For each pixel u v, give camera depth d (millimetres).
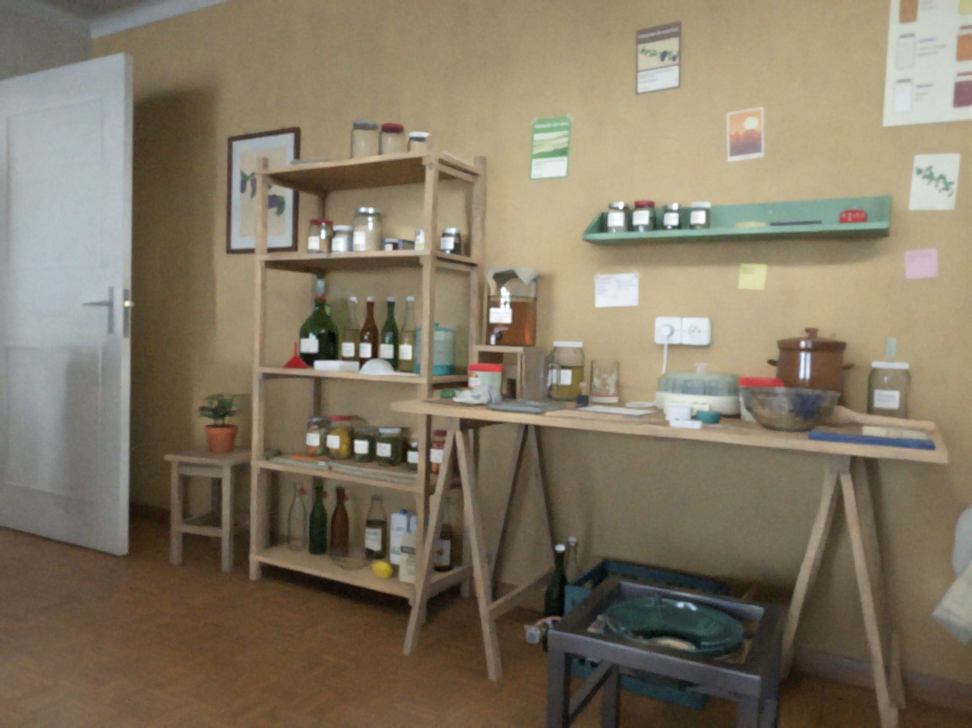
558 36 2543
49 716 1817
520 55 2616
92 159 3077
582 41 2500
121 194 2998
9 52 3494
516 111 2628
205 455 2969
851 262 2112
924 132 2017
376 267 2952
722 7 2272
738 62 2252
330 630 2388
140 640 2268
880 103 2067
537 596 2616
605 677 1744
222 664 2124
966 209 1973
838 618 2148
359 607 2594
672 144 2357
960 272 1983
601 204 2479
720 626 1599
